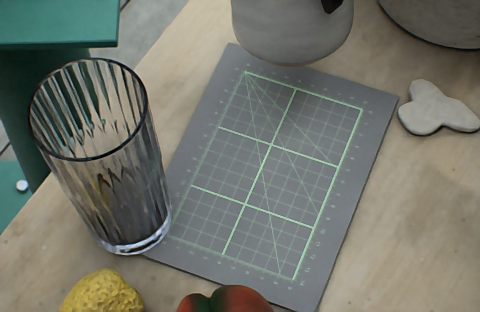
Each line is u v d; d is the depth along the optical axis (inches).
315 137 30.45
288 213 29.35
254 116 30.82
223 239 29.04
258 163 30.10
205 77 31.61
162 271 28.75
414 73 31.50
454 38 31.23
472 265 28.63
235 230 29.15
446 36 31.23
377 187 29.78
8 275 28.80
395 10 31.70
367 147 30.26
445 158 30.16
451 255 28.78
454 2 29.83
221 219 29.32
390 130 30.62
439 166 30.05
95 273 27.17
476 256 28.75
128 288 27.33
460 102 30.74
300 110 30.88
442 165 30.06
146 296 28.43
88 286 26.92
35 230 29.41
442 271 28.57
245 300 25.69
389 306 28.14
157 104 31.21
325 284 28.36
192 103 31.20
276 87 31.26
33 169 49.96
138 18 73.79
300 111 30.86
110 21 37.11
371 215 29.39
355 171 29.91
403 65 31.64
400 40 32.06
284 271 28.56
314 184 29.75
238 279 28.48
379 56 31.81
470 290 28.30
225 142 30.44
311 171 29.94
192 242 29.01
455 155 30.20
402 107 30.70
